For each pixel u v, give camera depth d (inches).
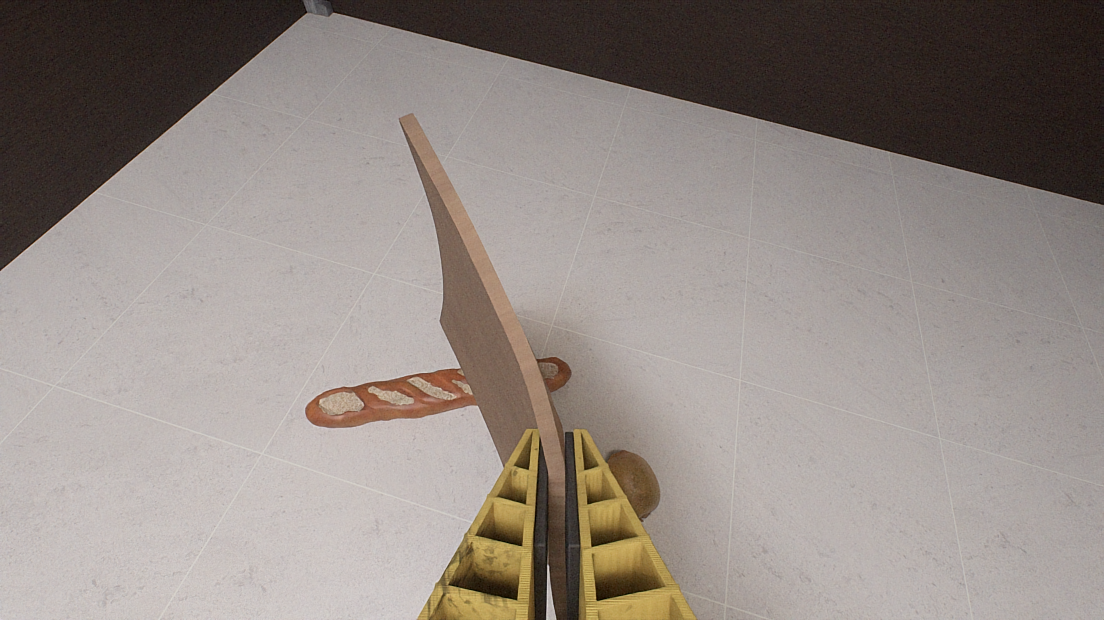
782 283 21.57
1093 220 26.02
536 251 21.26
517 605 2.39
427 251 20.70
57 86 18.42
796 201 24.63
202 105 24.42
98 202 20.50
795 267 22.17
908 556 15.74
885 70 24.21
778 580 15.00
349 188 22.27
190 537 14.17
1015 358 20.51
